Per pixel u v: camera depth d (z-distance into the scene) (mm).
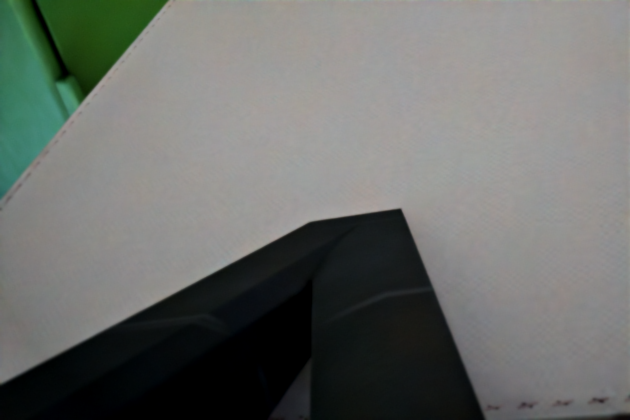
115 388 56
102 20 437
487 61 117
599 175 89
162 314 68
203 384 62
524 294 78
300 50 138
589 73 106
